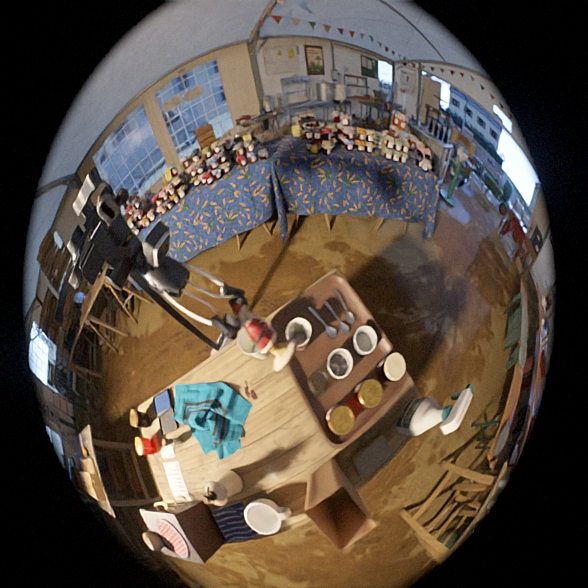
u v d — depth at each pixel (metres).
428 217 1.280
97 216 0.272
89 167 0.929
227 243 1.965
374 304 1.370
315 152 1.139
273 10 0.626
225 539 0.240
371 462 0.330
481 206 1.815
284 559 0.488
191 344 1.449
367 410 0.427
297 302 0.603
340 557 0.437
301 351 0.543
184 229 1.374
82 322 0.894
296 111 2.850
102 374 1.379
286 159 1.196
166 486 0.334
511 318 0.643
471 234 1.526
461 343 1.015
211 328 1.496
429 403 0.290
